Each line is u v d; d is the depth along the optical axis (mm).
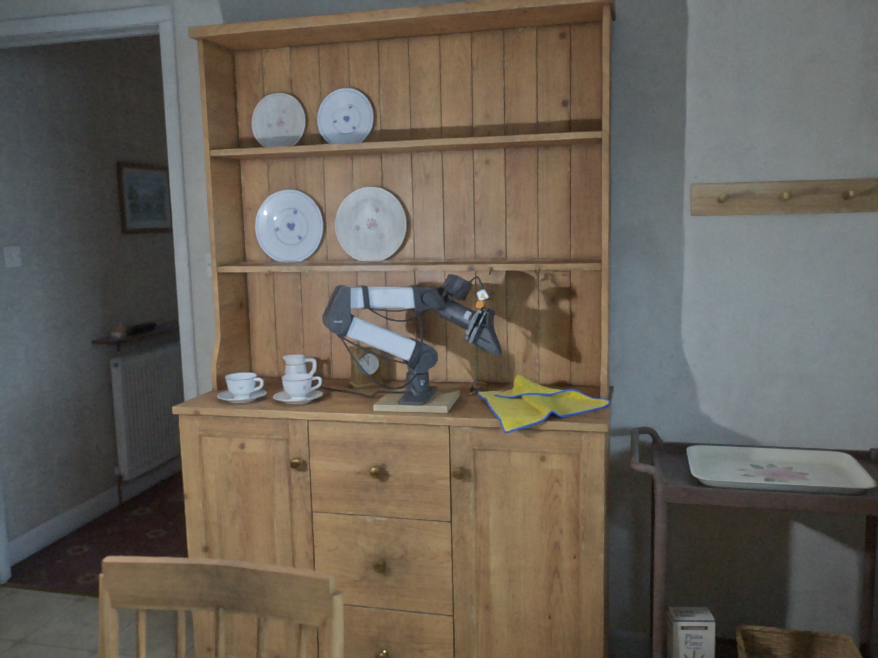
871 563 2169
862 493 1895
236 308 2519
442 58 2328
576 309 2334
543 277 2344
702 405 2319
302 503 2178
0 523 3094
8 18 2702
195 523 2271
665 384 2336
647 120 2248
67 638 2692
